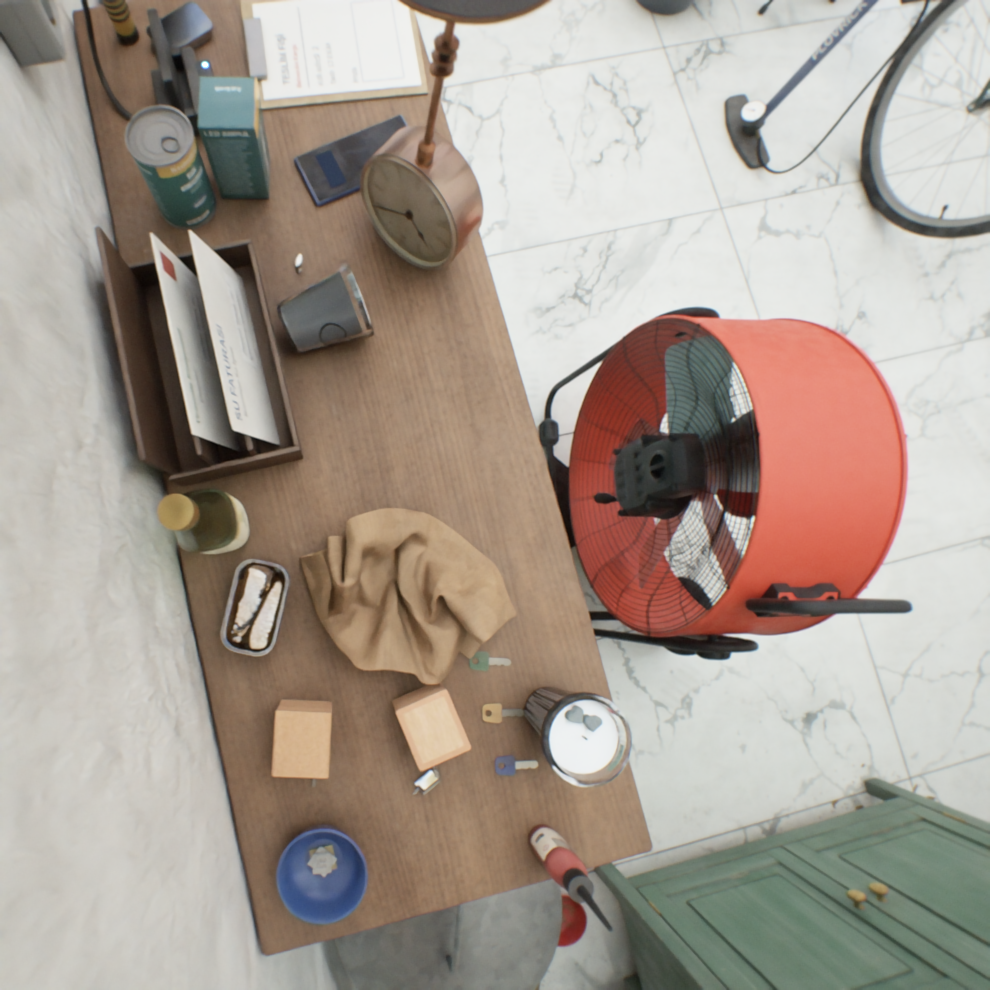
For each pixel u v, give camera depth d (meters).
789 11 1.700
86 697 0.345
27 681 0.289
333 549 0.556
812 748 1.430
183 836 0.444
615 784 0.585
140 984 0.326
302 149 0.666
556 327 1.554
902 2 1.489
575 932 1.325
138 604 0.469
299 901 0.540
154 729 0.438
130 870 0.347
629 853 0.577
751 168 1.625
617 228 1.595
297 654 0.595
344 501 0.616
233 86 0.551
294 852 0.558
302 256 0.631
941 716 1.447
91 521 0.416
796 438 0.752
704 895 1.176
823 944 0.978
